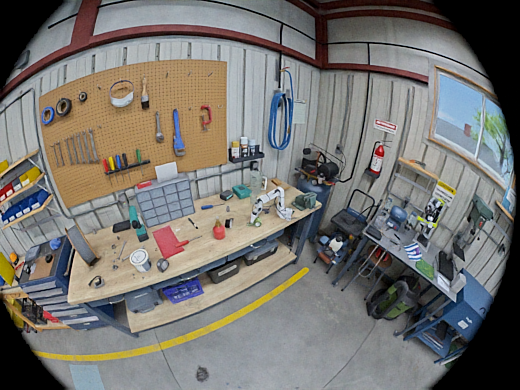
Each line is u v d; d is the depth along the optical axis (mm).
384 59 816
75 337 518
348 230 1425
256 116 1357
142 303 1035
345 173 1708
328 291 1471
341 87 1368
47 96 310
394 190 1224
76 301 423
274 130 1397
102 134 720
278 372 771
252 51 1014
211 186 1436
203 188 1398
